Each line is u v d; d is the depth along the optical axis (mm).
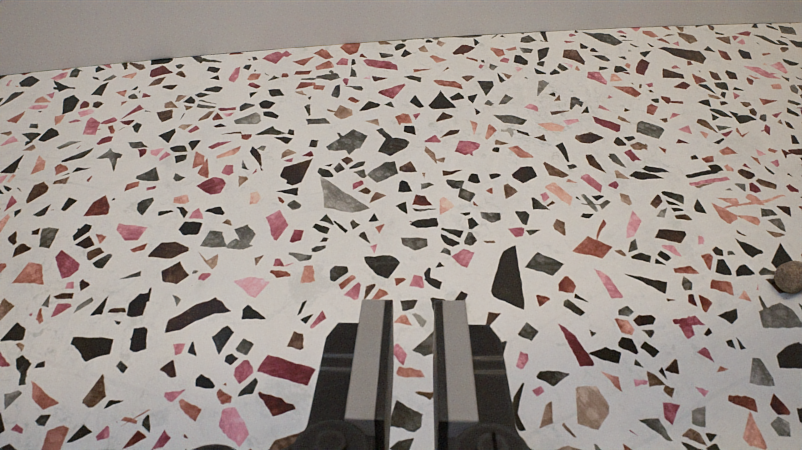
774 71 693
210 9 644
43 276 468
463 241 502
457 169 561
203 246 493
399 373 419
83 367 415
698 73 683
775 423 395
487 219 519
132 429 386
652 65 690
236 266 480
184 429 387
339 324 127
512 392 410
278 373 417
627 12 730
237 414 396
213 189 538
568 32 735
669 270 485
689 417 398
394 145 582
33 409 392
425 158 571
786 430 391
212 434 386
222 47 681
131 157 565
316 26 681
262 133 591
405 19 692
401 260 487
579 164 570
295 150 575
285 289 466
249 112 613
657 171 566
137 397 401
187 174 550
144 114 609
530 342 438
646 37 733
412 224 514
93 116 606
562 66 683
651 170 566
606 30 741
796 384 415
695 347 436
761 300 465
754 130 613
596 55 701
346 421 99
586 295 467
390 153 574
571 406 404
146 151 571
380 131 596
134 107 617
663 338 441
